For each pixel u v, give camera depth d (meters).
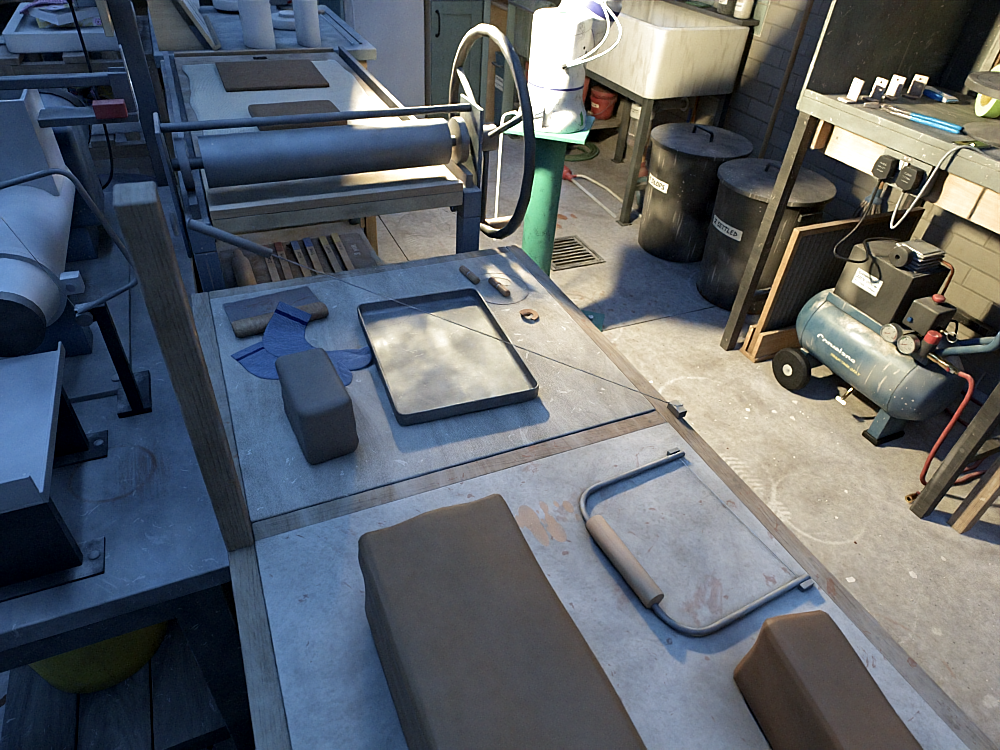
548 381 1.010
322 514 0.784
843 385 2.278
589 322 1.152
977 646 1.514
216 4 2.463
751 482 1.882
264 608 0.683
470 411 0.935
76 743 1.126
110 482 0.951
